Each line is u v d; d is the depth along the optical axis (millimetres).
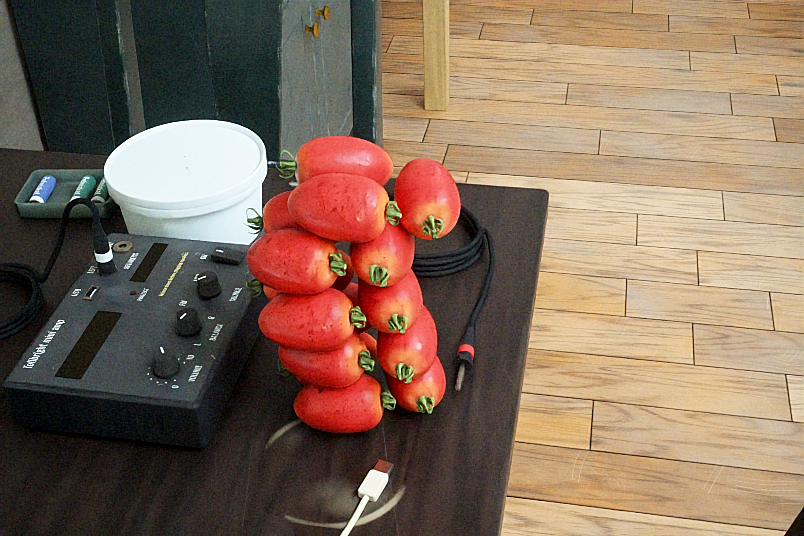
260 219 804
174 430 816
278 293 802
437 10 2714
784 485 1789
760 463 1830
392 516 773
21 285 1011
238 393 882
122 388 814
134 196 982
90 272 936
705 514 1745
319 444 833
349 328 768
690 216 2441
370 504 783
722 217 2434
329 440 836
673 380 2003
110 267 928
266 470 813
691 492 1783
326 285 753
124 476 812
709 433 1891
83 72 1805
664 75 3013
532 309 973
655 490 1789
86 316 886
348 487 796
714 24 3280
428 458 818
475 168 2637
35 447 839
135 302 899
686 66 3055
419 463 814
